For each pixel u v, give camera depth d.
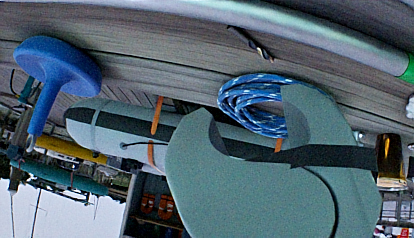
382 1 0.189
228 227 0.073
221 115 2.466
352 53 0.231
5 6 0.221
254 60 0.331
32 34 0.295
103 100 1.514
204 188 0.086
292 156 0.090
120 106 1.500
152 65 0.381
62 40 0.315
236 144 1.550
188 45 0.314
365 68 0.297
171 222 4.902
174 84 0.444
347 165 0.079
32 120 0.319
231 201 0.080
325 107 0.111
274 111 0.497
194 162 0.098
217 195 0.083
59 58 0.295
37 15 0.248
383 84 0.322
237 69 0.361
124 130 1.428
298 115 0.120
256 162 0.091
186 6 0.203
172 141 0.118
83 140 1.438
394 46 0.243
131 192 4.202
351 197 0.072
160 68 0.388
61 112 3.537
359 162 0.080
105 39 0.312
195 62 0.357
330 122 0.100
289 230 0.068
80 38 0.310
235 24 0.220
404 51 0.238
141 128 1.451
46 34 0.297
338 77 0.333
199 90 0.455
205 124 0.123
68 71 0.352
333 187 0.076
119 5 0.201
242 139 1.578
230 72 0.373
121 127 1.427
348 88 0.355
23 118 2.271
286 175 0.084
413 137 0.481
